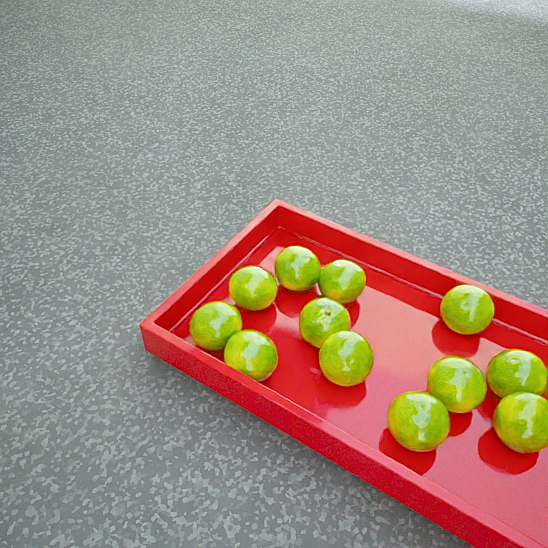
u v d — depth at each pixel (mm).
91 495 572
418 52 1380
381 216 916
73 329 724
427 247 864
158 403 650
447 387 599
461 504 516
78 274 795
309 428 576
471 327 684
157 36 1391
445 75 1294
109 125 1085
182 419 637
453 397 597
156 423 632
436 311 743
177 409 646
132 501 569
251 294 689
